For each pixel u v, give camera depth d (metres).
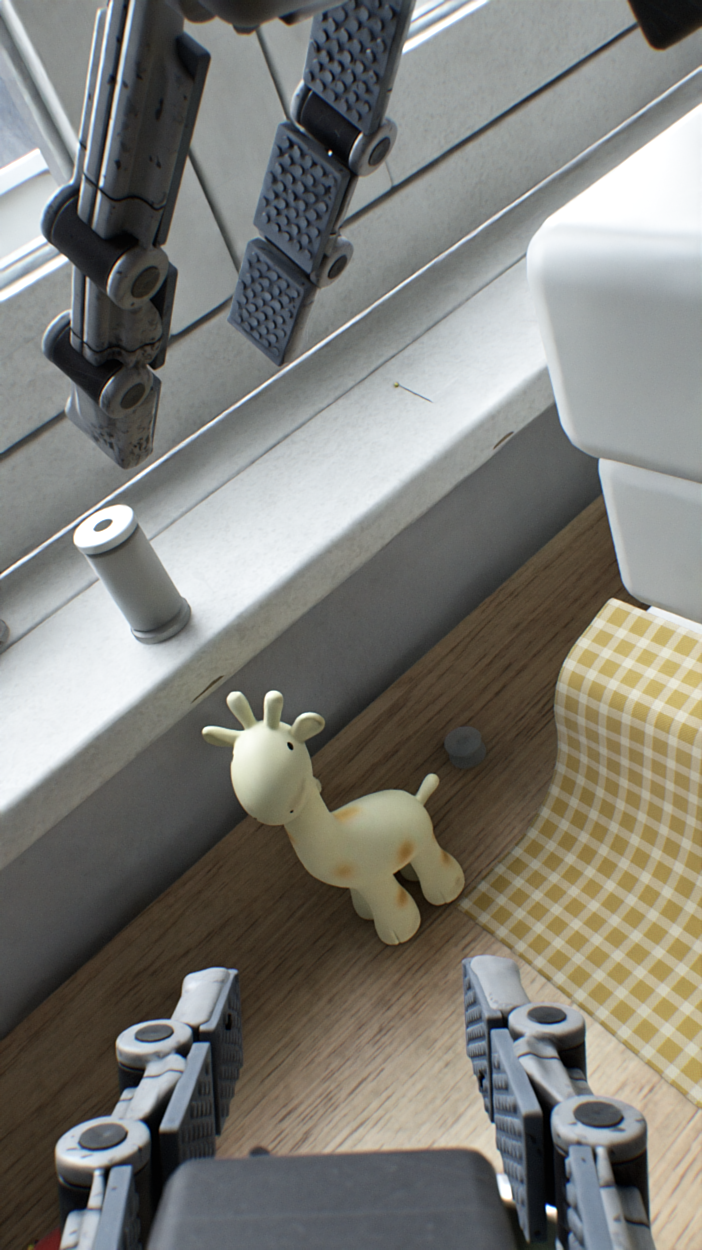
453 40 0.585
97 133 0.201
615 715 0.435
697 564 0.336
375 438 0.495
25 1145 0.459
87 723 0.407
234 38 0.503
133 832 0.557
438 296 0.590
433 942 0.464
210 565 0.462
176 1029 0.214
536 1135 0.175
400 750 0.559
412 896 0.486
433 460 0.466
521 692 0.560
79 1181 0.164
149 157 0.202
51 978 0.556
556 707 0.464
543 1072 0.189
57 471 0.522
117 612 0.459
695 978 0.410
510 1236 0.084
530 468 0.662
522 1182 0.177
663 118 0.675
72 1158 0.166
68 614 0.473
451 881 0.469
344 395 0.540
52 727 0.413
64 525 0.535
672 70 0.705
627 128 0.684
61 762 0.396
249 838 0.549
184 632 0.430
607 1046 0.403
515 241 0.610
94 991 0.509
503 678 0.572
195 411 0.560
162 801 0.562
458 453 0.473
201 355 0.551
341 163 0.273
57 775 0.395
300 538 0.453
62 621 0.470
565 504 0.698
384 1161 0.094
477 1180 0.091
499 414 0.481
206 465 0.534
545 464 0.670
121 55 0.186
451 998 0.441
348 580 0.594
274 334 0.317
